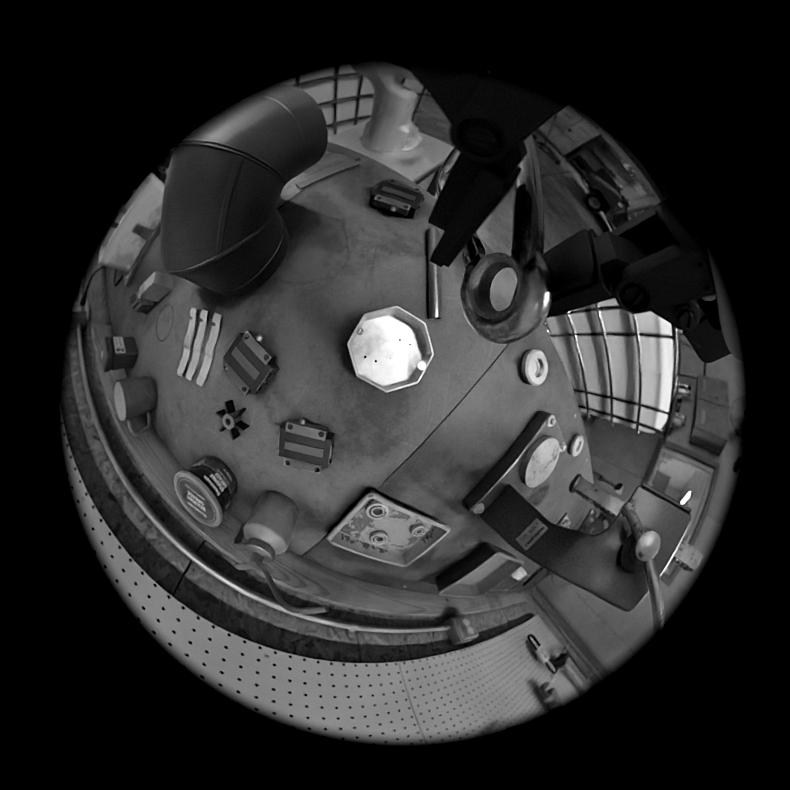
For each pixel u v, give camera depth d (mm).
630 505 95
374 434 288
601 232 1378
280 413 251
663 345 295
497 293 282
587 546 133
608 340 620
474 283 62
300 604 207
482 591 441
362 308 247
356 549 295
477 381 308
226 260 111
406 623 294
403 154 247
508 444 351
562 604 637
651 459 749
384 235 227
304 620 176
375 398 277
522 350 315
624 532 97
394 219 222
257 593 159
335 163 160
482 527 395
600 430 1503
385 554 326
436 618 352
